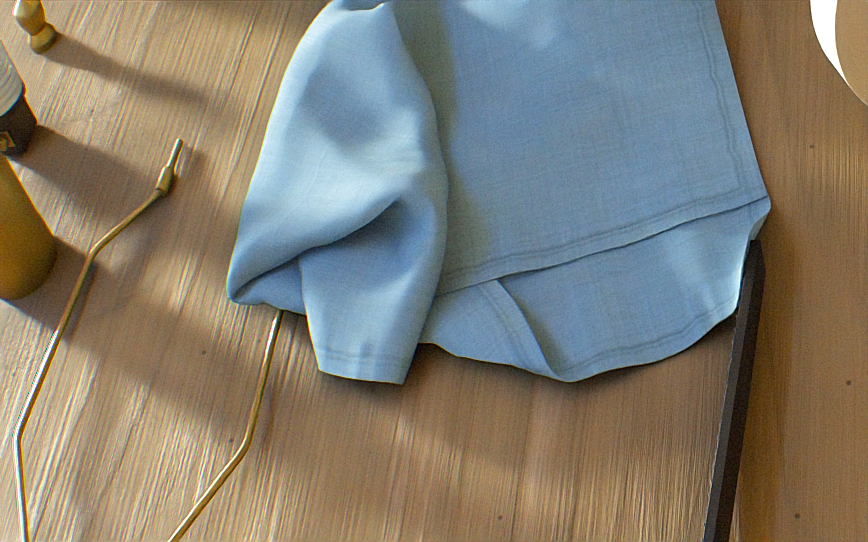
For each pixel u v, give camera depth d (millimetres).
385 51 677
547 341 616
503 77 693
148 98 733
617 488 575
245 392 620
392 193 622
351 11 706
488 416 600
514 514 573
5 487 604
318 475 592
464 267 636
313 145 661
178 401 621
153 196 687
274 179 661
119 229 678
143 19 770
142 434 613
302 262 638
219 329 642
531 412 599
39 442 616
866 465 568
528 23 696
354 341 610
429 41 707
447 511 576
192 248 671
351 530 576
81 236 684
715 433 584
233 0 768
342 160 651
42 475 605
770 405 589
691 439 584
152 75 743
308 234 630
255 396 609
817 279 621
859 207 640
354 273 628
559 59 689
